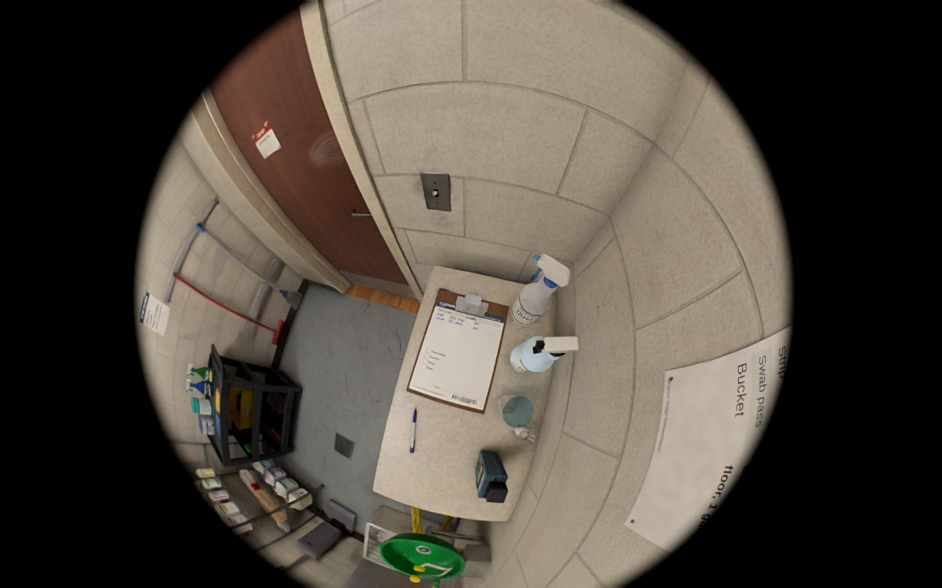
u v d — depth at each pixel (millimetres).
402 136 275
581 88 122
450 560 183
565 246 456
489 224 466
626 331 230
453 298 580
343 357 1338
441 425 429
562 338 266
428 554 200
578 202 323
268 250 1030
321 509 605
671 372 115
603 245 341
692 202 92
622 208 265
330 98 163
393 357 1355
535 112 191
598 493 122
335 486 799
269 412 886
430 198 420
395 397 458
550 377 478
